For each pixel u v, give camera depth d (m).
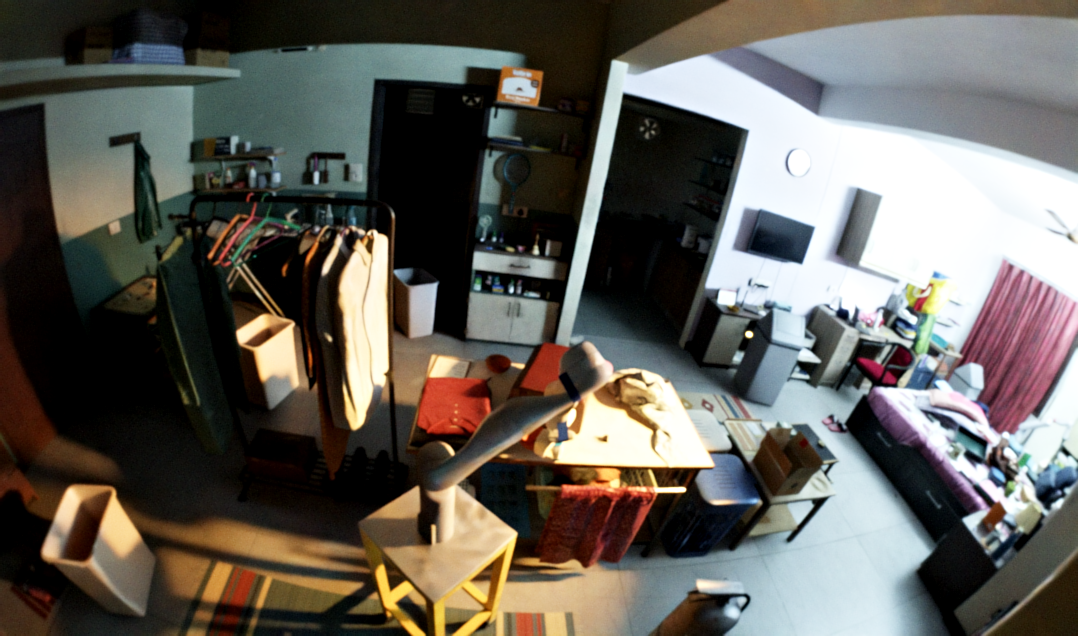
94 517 1.052
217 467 1.850
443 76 2.700
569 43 2.614
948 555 1.500
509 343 3.571
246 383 2.276
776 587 1.723
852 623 1.464
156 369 2.158
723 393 3.408
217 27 2.014
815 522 2.142
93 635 0.798
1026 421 2.774
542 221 3.213
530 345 3.592
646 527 1.881
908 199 3.228
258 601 1.303
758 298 3.790
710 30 1.276
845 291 3.790
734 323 3.511
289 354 2.439
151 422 1.949
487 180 3.142
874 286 3.771
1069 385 2.087
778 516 2.030
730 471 1.804
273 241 3.244
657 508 2.197
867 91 2.207
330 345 1.270
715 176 4.551
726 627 1.017
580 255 3.067
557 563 1.684
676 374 3.579
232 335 1.607
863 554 1.885
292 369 2.510
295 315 3.440
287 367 2.447
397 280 3.328
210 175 2.761
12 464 0.968
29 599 0.702
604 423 1.670
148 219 2.231
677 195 5.216
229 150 2.660
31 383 1.322
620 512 1.508
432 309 3.399
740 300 3.793
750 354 3.363
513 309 3.357
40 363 1.403
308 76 2.574
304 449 1.800
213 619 1.149
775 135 2.974
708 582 1.029
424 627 1.416
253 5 2.169
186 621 1.087
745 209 3.326
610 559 1.716
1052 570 0.731
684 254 4.269
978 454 1.953
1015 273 3.041
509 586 1.668
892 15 0.567
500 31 2.546
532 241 3.241
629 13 1.985
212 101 2.531
